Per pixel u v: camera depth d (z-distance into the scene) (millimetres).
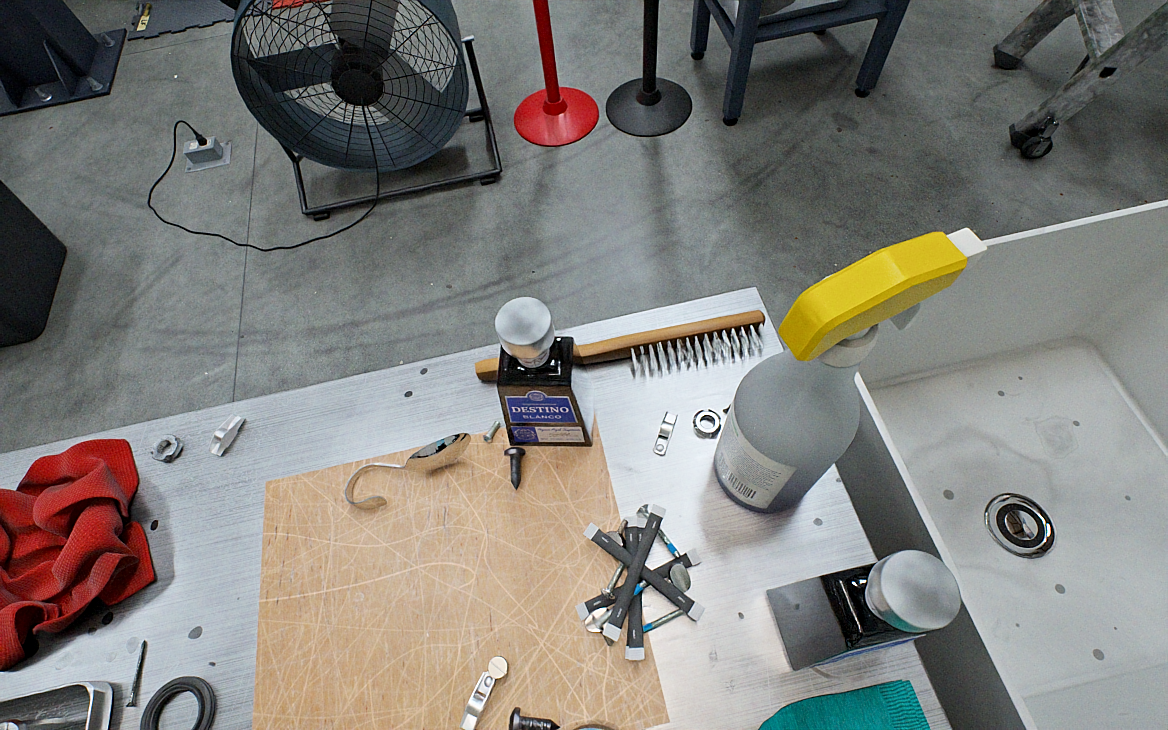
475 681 468
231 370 1701
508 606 493
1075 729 565
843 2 1774
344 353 1698
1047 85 1987
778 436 389
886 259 282
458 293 1768
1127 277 811
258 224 1969
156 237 1978
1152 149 1820
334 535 533
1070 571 787
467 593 501
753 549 500
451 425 577
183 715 474
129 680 490
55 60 2313
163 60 2463
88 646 505
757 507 501
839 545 496
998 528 819
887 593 314
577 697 458
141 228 2004
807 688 449
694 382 578
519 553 513
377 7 1599
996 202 1771
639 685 458
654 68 1943
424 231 1896
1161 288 818
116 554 511
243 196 2039
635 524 505
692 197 1875
